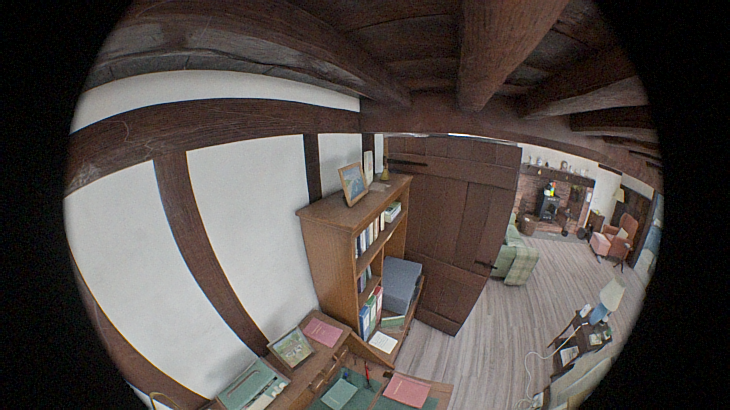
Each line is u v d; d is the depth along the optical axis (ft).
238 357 1.268
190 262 0.995
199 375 0.667
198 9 0.185
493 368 2.751
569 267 5.195
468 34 0.477
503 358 2.927
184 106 0.811
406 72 1.704
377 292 2.927
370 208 2.192
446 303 4.427
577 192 7.888
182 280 0.901
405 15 0.682
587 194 6.481
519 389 1.528
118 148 0.339
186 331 0.785
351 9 0.640
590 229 6.445
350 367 2.250
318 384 1.718
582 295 3.079
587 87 0.352
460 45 0.658
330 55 0.893
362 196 2.575
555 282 4.862
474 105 1.878
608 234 4.010
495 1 0.213
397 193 3.151
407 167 4.308
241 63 1.029
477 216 3.424
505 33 0.356
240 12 0.339
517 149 2.517
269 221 1.852
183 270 0.928
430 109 2.661
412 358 3.959
